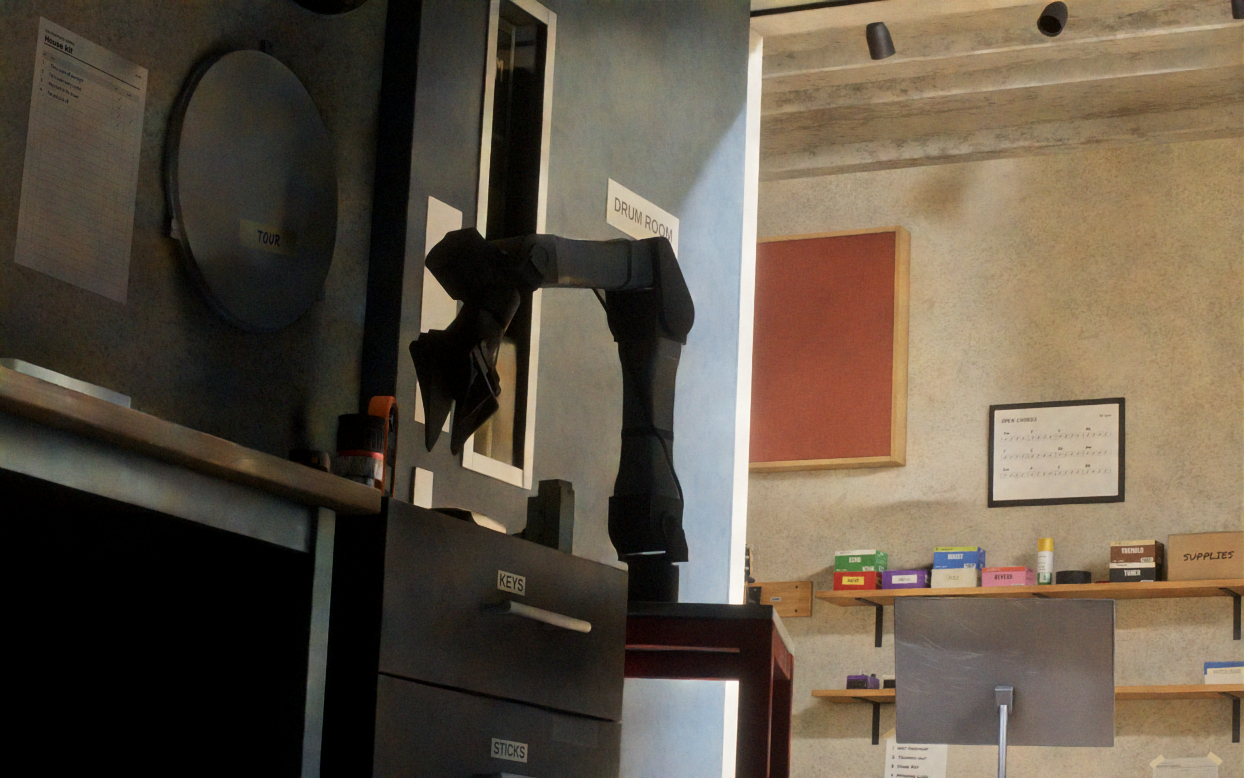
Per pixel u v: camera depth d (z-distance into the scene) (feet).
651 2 13.342
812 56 26.182
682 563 13.278
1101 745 19.179
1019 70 26.291
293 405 11.278
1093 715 19.155
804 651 28.523
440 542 8.370
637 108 13.128
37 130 9.836
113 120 10.258
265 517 7.730
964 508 28.017
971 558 27.323
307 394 11.378
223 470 7.424
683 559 10.454
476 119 11.692
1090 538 27.289
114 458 7.109
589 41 12.707
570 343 12.355
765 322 29.242
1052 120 28.005
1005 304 28.292
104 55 10.226
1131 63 25.741
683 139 13.581
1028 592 26.743
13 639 8.688
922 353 28.625
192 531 8.175
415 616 8.209
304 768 7.785
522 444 11.923
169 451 7.167
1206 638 26.480
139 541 8.264
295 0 11.396
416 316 11.144
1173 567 26.146
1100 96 27.136
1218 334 27.103
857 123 28.467
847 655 28.280
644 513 10.384
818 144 29.279
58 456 6.896
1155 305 27.494
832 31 25.650
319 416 11.451
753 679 9.737
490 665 8.602
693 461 13.460
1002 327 28.253
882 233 28.806
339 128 11.724
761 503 29.141
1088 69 25.943
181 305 10.602
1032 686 19.220
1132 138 27.702
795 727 28.381
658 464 10.472
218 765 8.196
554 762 8.945
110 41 10.273
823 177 29.641
